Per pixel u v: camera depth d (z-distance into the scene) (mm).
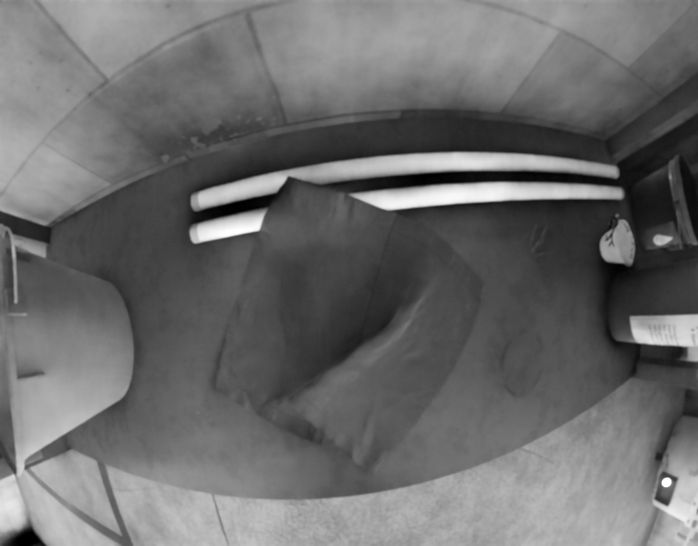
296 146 380
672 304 191
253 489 335
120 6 118
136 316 357
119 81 198
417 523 550
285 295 359
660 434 541
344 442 342
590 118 361
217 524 543
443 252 365
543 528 534
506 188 350
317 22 225
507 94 346
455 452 342
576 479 548
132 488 542
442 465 340
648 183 439
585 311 360
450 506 553
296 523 549
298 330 355
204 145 387
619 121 338
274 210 341
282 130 406
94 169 317
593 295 362
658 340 229
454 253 365
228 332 354
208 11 176
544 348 355
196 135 357
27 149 170
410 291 346
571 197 361
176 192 375
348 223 359
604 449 554
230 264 365
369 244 365
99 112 220
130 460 332
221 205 372
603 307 360
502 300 361
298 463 340
